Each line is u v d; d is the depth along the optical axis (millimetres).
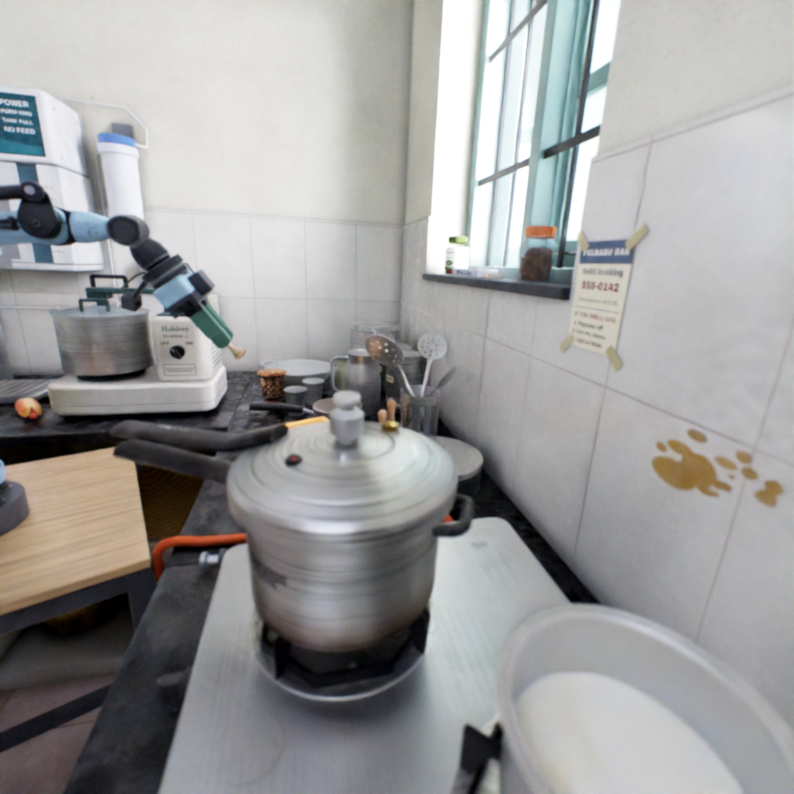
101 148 1302
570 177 854
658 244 474
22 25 1266
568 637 298
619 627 292
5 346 1419
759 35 372
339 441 386
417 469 365
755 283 373
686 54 443
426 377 1132
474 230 1323
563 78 902
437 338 1185
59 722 1058
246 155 1496
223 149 1475
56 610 586
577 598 591
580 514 622
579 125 825
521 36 1154
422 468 369
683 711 276
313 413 1102
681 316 447
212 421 1169
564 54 889
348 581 326
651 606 496
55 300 1479
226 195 1517
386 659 393
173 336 1147
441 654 401
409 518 317
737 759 244
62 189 1233
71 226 602
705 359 421
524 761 205
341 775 303
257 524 313
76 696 1234
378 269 1709
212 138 1458
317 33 1443
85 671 1284
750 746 236
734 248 390
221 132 1459
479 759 297
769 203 360
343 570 323
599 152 575
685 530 448
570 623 294
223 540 661
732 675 254
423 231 1396
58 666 1260
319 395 1332
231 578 485
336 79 1494
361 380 1224
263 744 320
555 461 681
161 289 642
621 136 535
